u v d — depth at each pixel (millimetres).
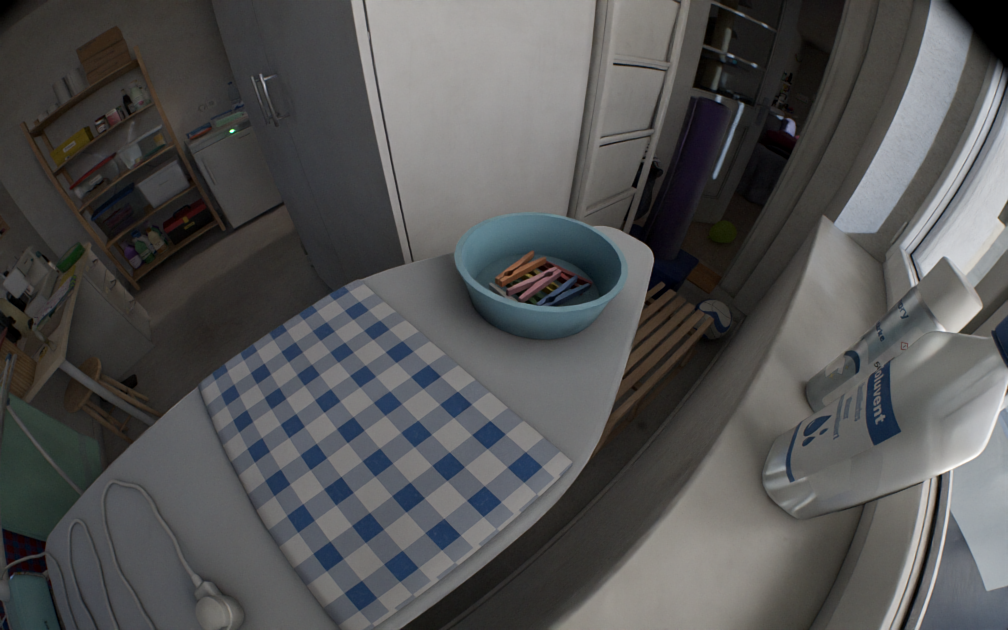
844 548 208
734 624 194
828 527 223
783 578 207
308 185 854
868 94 337
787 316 361
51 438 557
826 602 180
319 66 389
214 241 2088
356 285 420
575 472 305
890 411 122
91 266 1051
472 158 619
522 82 516
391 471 301
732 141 1391
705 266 1759
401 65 367
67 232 1280
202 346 1541
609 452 1225
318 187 806
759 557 221
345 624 230
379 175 542
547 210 924
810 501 204
